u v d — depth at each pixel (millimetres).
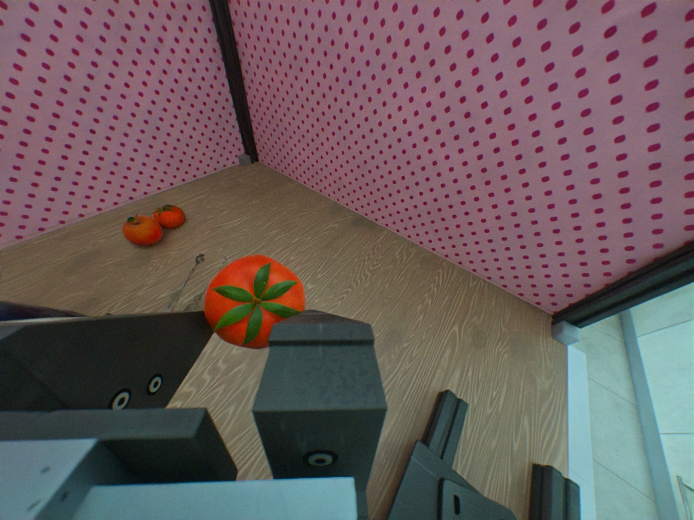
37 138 381
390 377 328
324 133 511
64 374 58
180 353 104
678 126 232
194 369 310
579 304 381
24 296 357
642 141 252
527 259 399
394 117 398
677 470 885
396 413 298
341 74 411
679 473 876
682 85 218
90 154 441
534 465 272
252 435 269
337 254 485
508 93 294
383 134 428
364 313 395
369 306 405
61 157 413
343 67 402
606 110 254
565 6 232
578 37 238
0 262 394
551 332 405
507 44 271
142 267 415
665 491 923
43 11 328
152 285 392
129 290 381
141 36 415
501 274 446
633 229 296
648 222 284
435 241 496
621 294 322
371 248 508
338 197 604
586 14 228
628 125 251
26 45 331
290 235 512
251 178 661
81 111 404
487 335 388
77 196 457
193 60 492
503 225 391
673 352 1120
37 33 333
